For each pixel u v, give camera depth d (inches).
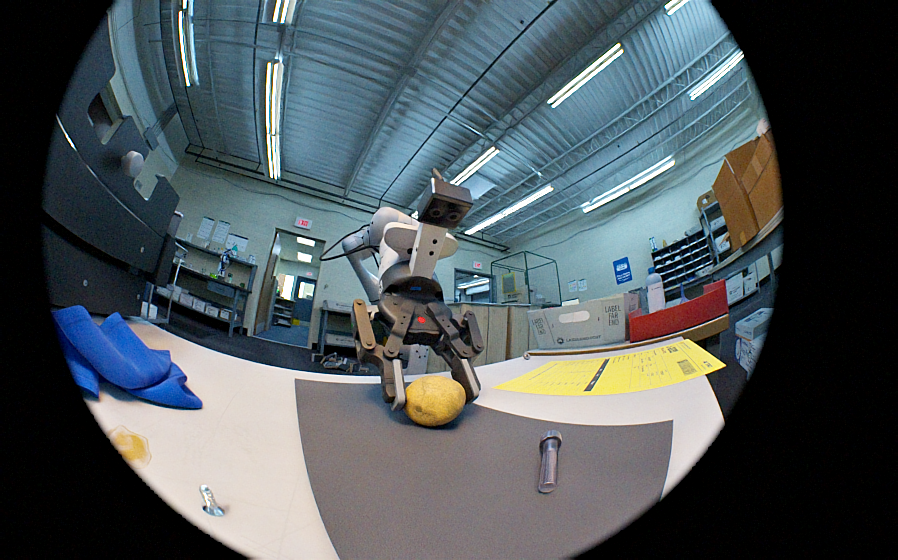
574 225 184.84
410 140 134.50
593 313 15.02
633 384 3.85
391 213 15.38
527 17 56.11
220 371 4.96
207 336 66.17
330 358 91.95
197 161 120.25
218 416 2.40
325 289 147.52
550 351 17.38
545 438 2.50
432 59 84.42
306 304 329.70
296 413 4.28
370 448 3.14
